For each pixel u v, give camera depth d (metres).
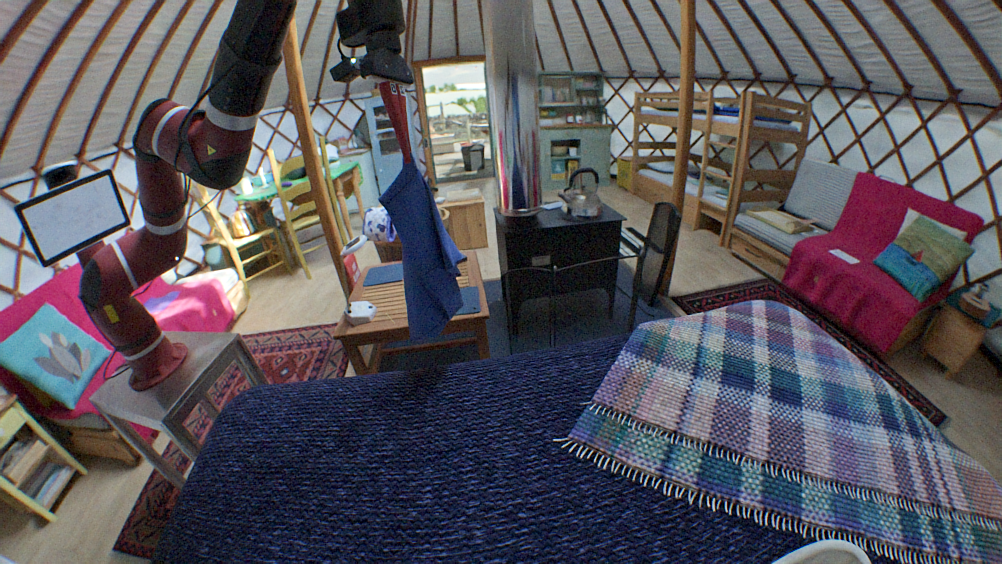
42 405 0.650
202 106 2.358
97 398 0.510
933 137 1.288
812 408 0.435
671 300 1.871
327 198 1.323
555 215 1.548
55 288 0.864
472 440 0.488
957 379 0.894
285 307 2.074
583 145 4.006
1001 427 0.583
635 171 3.765
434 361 1.542
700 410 0.481
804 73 2.266
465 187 4.749
